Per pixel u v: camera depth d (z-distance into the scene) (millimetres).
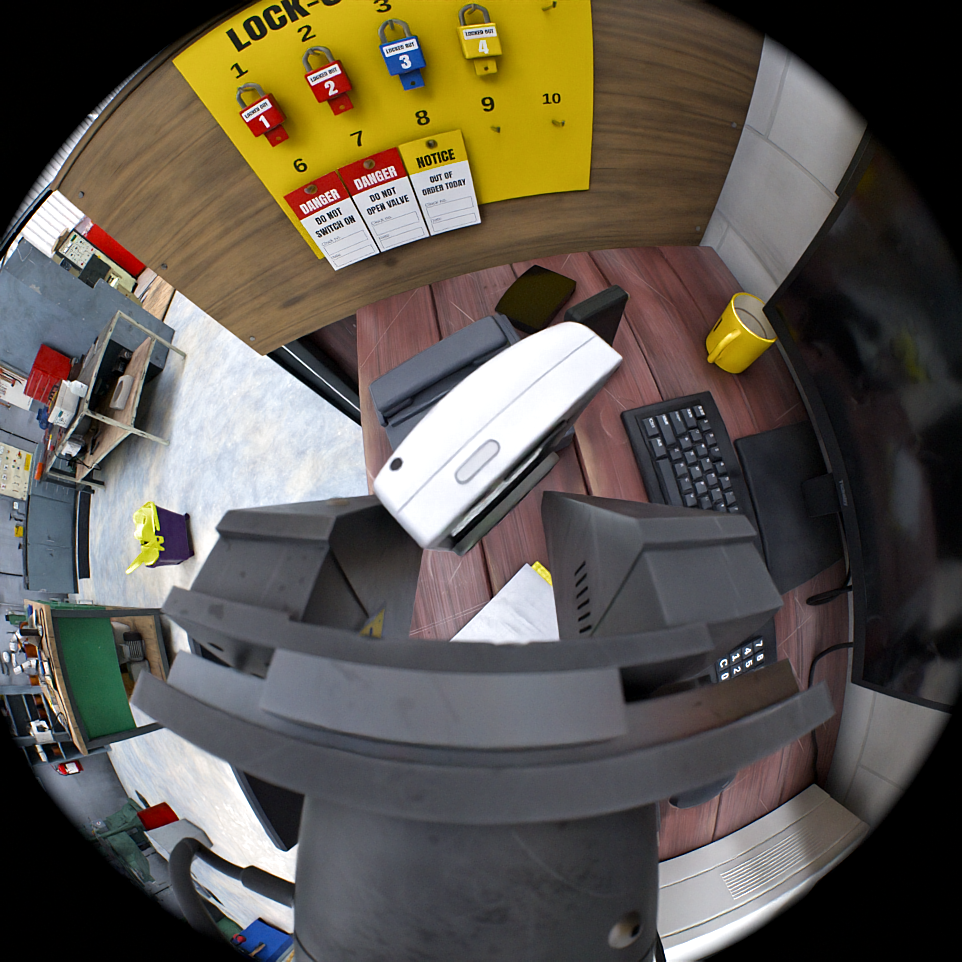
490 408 60
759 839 149
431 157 271
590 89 183
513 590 356
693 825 231
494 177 322
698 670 54
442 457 59
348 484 1243
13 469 1014
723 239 395
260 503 1305
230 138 158
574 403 61
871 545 170
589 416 391
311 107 167
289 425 1360
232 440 1419
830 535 283
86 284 875
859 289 123
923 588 87
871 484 170
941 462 72
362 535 63
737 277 410
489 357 365
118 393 1287
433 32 107
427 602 376
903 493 124
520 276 426
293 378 1418
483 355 359
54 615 532
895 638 112
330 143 223
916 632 83
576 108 215
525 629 344
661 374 386
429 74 163
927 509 92
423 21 90
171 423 1588
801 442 319
